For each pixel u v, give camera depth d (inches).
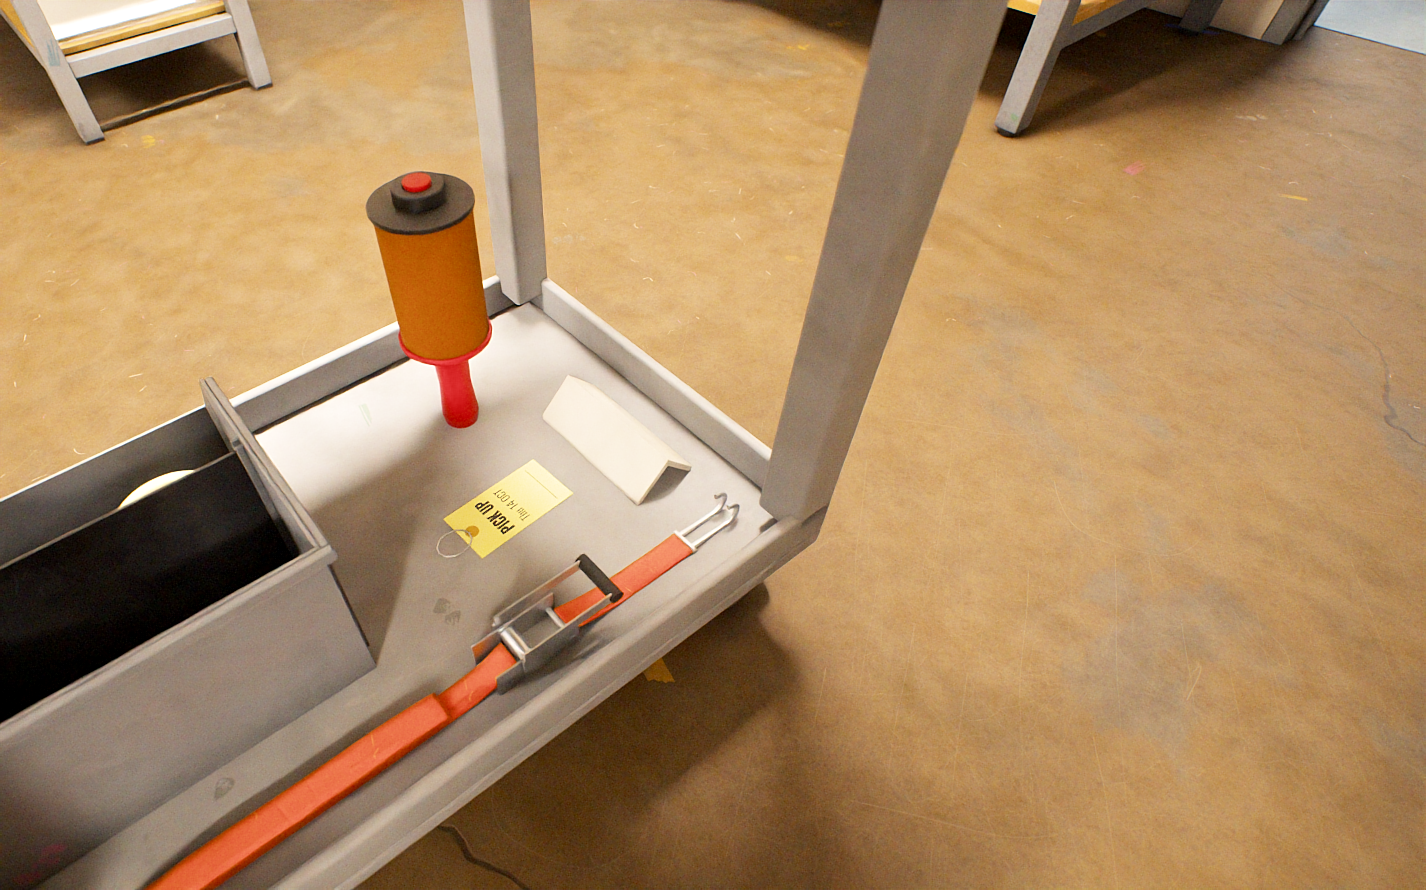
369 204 25.02
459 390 30.62
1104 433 38.90
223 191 56.81
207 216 54.73
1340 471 36.83
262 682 22.16
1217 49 65.53
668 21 73.55
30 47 61.14
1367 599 32.51
